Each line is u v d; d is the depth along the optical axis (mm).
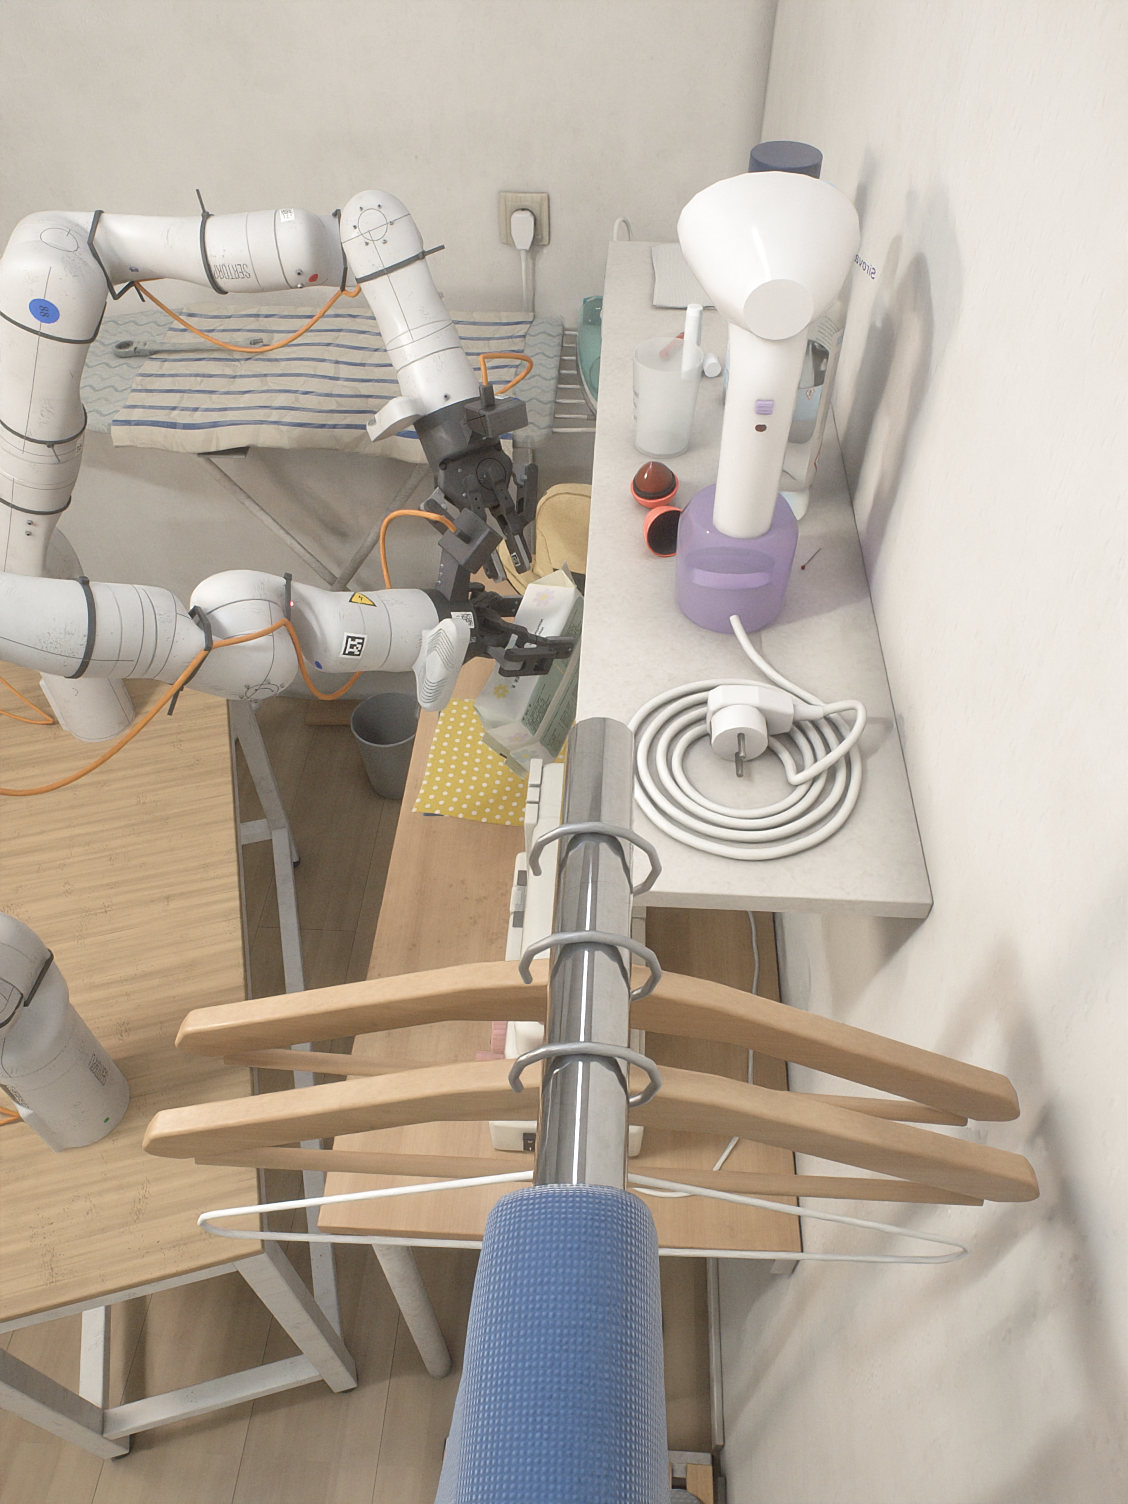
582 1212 255
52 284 970
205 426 1587
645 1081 380
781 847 651
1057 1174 451
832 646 780
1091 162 457
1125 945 400
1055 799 468
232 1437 1513
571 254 1797
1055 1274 449
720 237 621
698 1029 422
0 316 1002
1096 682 433
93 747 1503
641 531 871
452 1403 1541
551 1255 248
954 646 614
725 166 1682
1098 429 440
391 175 1718
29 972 947
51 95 1655
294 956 1875
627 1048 291
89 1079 1072
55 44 1603
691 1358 1580
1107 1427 400
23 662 739
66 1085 1045
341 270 1039
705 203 642
